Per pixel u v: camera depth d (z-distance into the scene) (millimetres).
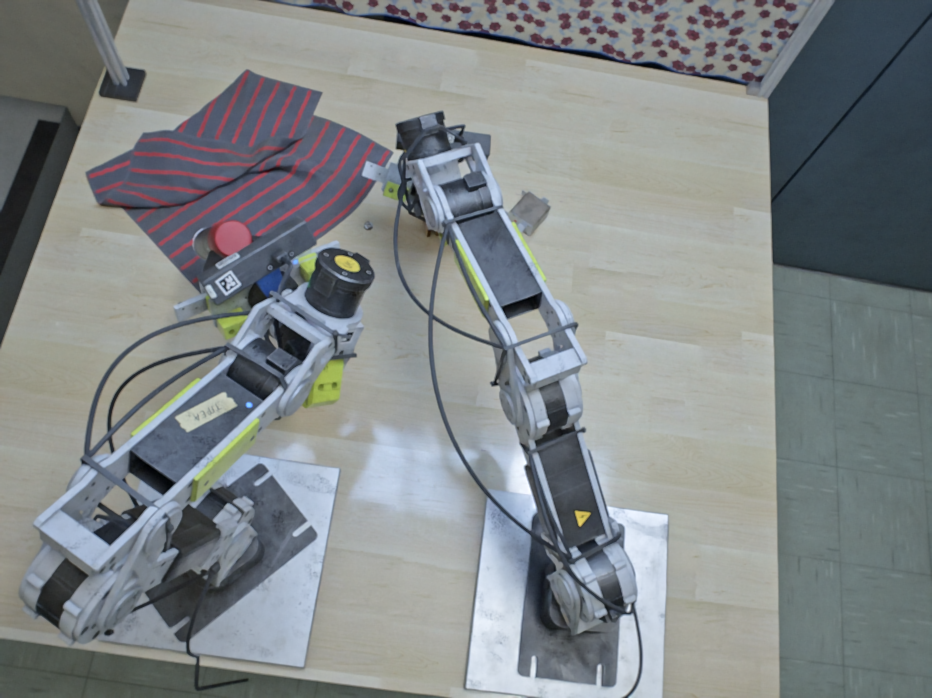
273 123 1268
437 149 956
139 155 1219
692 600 1082
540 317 1209
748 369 1217
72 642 646
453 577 1058
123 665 1601
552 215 1275
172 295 1155
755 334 1240
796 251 2038
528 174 1298
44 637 976
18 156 1789
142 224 1189
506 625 1031
